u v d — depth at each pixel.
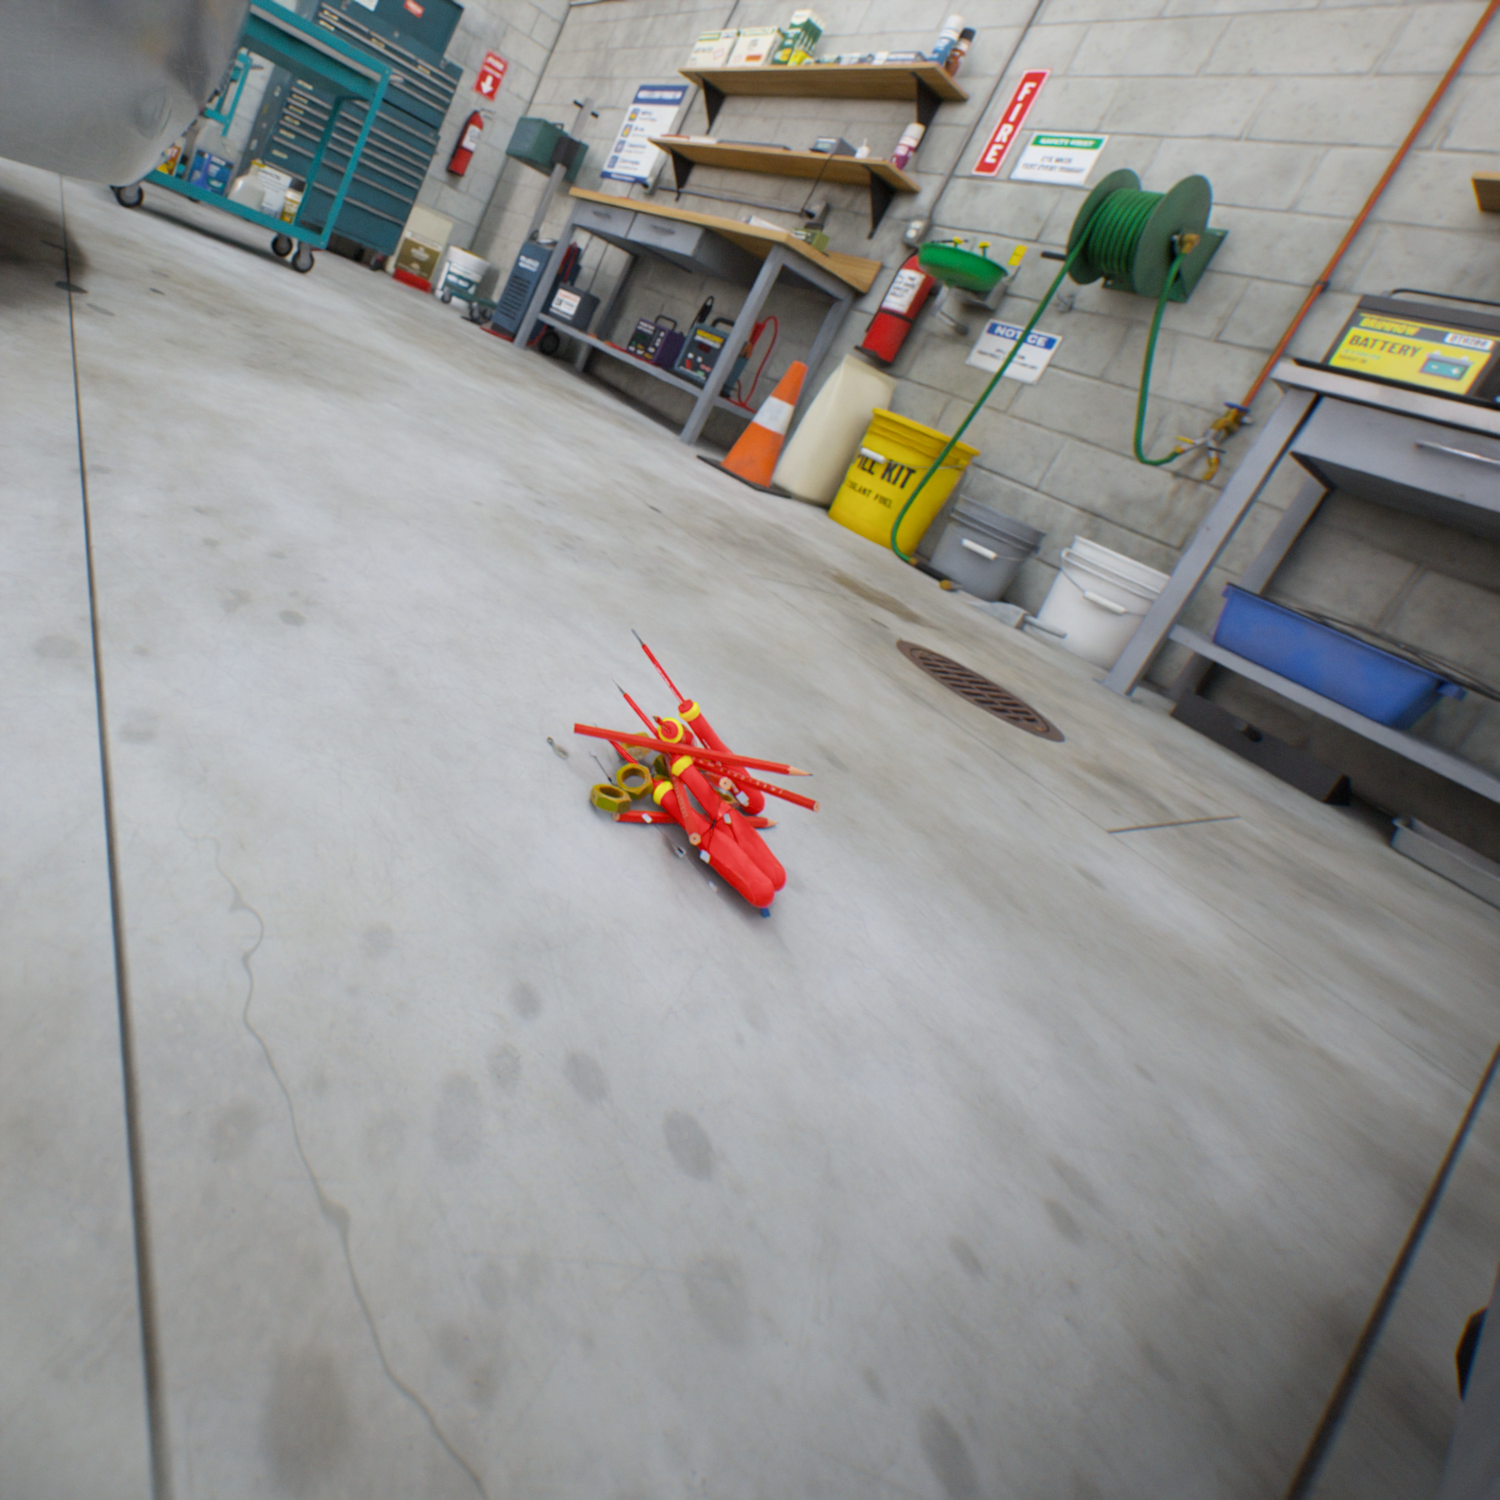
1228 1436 0.326
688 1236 0.312
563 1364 0.258
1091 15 2.851
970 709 1.211
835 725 0.906
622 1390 0.258
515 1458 0.233
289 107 4.698
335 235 5.662
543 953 0.415
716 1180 0.338
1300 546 2.090
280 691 0.534
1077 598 2.192
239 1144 0.278
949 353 2.962
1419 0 2.165
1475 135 2.019
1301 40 2.350
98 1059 0.285
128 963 0.321
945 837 0.749
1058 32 2.929
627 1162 0.329
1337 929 0.960
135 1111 0.276
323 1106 0.301
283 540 0.760
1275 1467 0.322
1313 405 1.750
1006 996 0.550
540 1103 0.338
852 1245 0.336
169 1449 0.208
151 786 0.412
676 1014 0.414
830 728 0.891
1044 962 0.612
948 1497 0.267
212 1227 0.254
